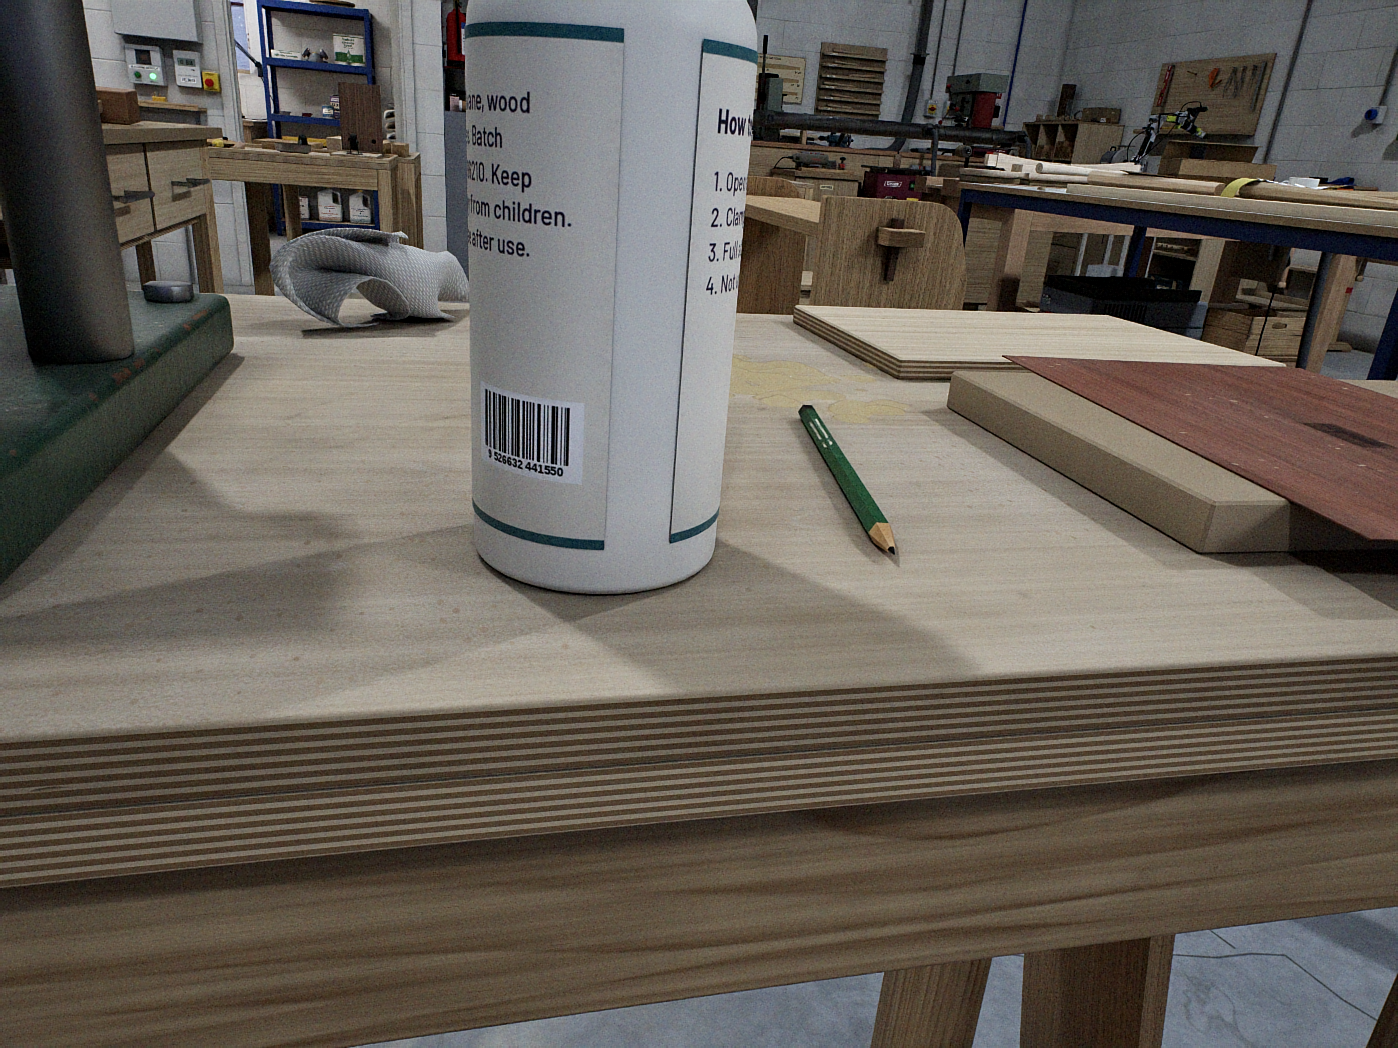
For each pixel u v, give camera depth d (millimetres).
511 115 210
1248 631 257
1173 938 765
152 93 5189
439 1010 265
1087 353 568
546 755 206
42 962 232
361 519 285
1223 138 7439
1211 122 7530
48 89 290
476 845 248
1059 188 4410
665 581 252
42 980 234
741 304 1970
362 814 203
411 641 220
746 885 274
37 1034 239
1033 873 298
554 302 220
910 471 368
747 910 277
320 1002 255
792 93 8882
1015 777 242
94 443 284
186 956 240
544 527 241
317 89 8036
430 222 5727
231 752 189
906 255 1309
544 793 212
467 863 249
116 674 199
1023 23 9137
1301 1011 1218
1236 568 299
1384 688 257
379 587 244
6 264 1522
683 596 252
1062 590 274
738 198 232
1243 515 305
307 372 443
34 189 296
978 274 6620
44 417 263
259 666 206
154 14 4959
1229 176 4885
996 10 9037
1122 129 8514
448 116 5544
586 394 227
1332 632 261
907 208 1285
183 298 428
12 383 291
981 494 348
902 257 1309
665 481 241
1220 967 1274
